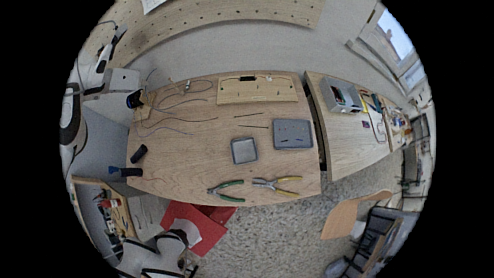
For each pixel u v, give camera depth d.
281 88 0.380
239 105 0.378
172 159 0.332
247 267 0.717
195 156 0.336
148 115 0.365
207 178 0.319
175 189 0.306
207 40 0.257
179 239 0.263
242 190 0.311
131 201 0.347
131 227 0.235
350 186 0.956
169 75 0.368
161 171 0.320
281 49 0.312
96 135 0.306
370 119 0.346
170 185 0.309
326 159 0.334
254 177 0.320
